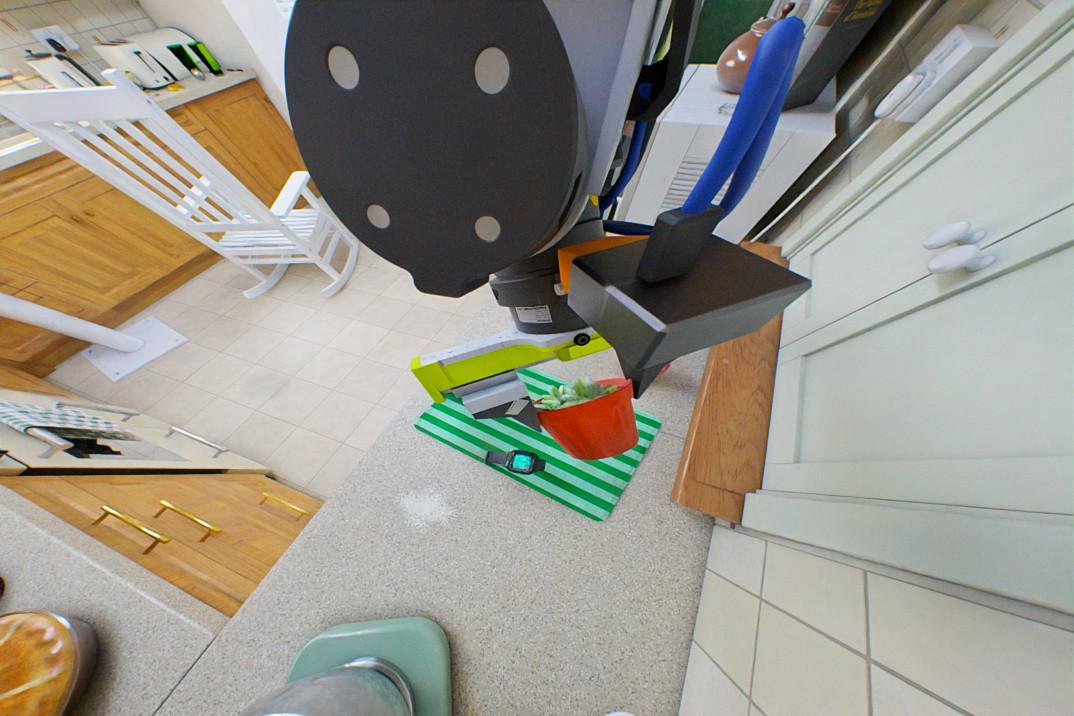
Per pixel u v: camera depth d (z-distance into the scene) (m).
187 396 1.622
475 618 0.403
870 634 0.222
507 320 0.679
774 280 0.065
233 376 1.679
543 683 0.367
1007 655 0.164
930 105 0.422
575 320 0.137
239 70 1.830
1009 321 0.247
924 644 0.194
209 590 0.524
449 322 1.823
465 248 0.069
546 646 0.385
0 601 0.436
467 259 0.070
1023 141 0.305
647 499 0.471
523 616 0.402
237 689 0.376
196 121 1.778
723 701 0.303
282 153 2.221
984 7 0.427
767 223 0.825
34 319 1.426
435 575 0.430
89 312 1.742
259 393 1.613
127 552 0.550
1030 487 0.191
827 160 0.674
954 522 0.203
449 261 0.072
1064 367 0.206
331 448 1.432
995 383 0.236
